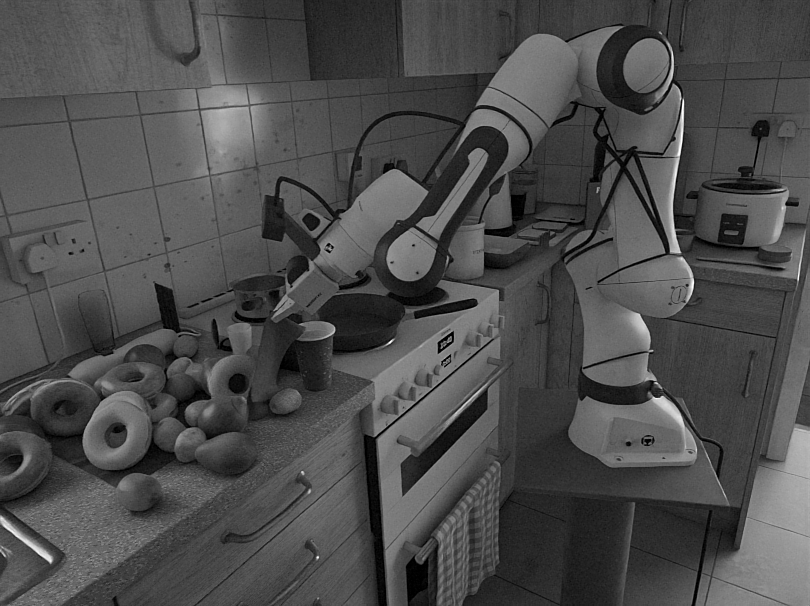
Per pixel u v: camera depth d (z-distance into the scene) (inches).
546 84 31.98
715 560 71.43
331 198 71.57
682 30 65.76
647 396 40.82
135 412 33.76
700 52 66.97
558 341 77.35
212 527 33.73
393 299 52.40
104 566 27.12
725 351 66.14
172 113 52.06
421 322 52.43
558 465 41.32
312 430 37.44
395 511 48.82
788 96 73.90
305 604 42.61
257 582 37.81
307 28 63.38
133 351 42.29
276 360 39.17
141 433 33.36
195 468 33.71
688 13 66.40
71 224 44.97
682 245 67.79
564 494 38.98
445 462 55.25
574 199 93.21
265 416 38.59
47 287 43.68
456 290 59.67
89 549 28.15
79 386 36.27
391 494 47.77
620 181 36.07
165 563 31.35
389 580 50.02
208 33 53.68
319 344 39.64
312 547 41.00
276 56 60.71
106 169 48.02
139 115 49.65
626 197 36.03
